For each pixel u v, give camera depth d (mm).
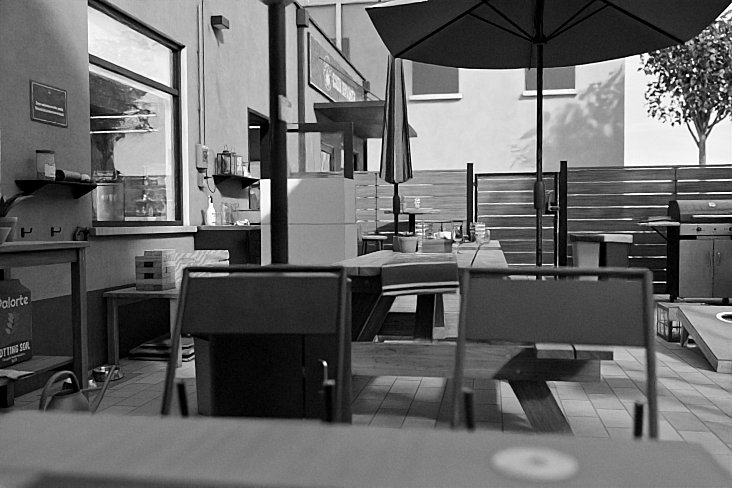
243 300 1737
